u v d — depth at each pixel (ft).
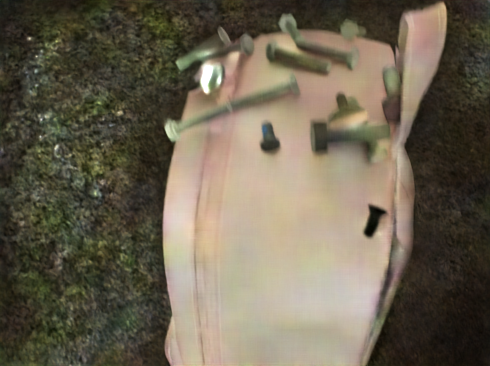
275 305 0.963
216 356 1.157
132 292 2.119
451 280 2.192
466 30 3.117
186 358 1.225
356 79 1.009
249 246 0.907
